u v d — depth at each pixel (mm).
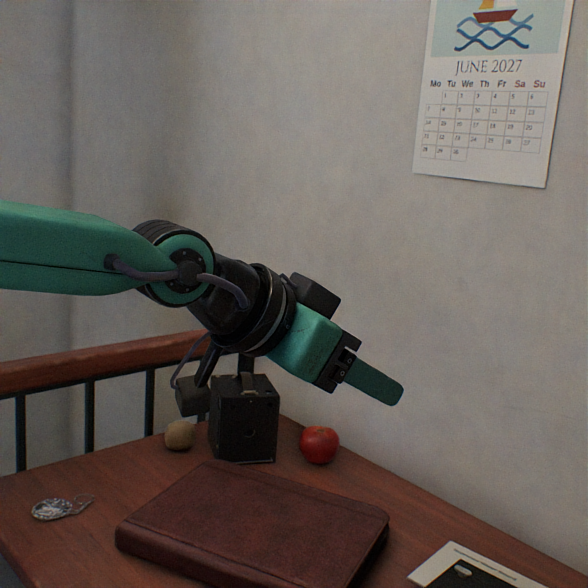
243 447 1064
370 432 1117
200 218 1420
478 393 955
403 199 1021
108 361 1096
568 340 850
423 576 825
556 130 837
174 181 1480
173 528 826
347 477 1056
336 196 1124
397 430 1073
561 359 860
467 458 979
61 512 898
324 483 1033
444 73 944
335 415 1174
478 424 960
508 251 900
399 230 1033
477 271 938
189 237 449
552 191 848
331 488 1020
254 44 1241
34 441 1956
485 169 910
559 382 864
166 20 1445
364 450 1131
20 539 842
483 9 891
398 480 1059
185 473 1031
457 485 997
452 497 1006
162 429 1619
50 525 875
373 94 1045
